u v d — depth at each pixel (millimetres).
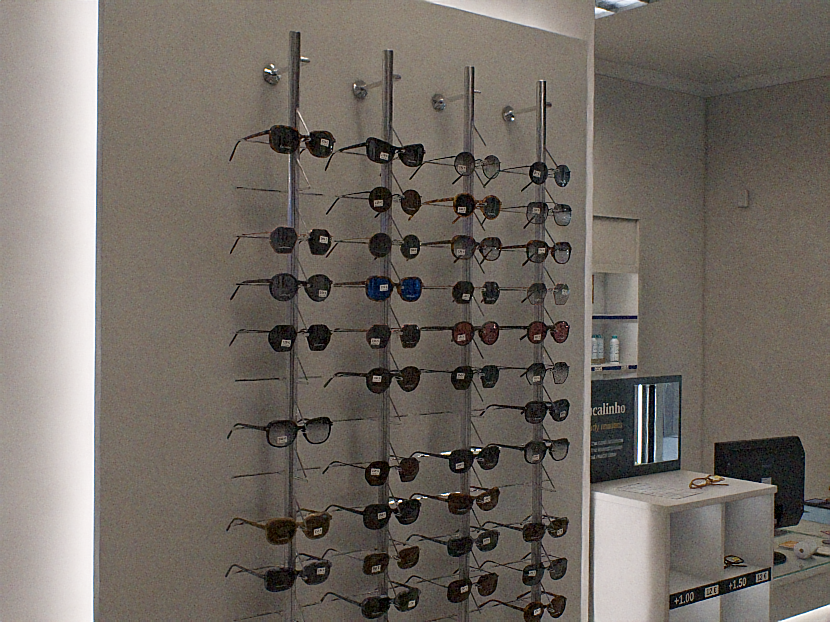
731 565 2630
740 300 6231
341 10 1921
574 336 2327
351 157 1939
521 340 2223
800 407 5904
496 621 2186
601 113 5831
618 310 5761
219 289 1769
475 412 2142
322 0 1894
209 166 1755
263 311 1824
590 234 2489
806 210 5878
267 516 1834
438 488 2082
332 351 1917
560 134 2291
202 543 1755
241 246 1795
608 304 5821
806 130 5879
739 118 6241
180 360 1726
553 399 2287
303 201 1873
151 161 1689
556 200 2286
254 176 1810
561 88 2292
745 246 6204
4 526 1635
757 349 6134
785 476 3608
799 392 5909
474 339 2138
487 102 2153
